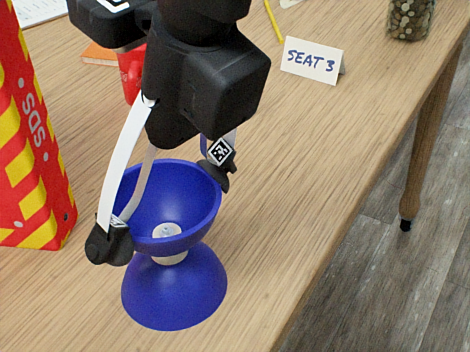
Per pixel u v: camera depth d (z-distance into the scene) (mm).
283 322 547
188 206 544
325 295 1495
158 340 534
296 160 722
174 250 481
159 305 531
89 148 747
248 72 322
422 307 1467
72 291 578
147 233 533
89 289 579
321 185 687
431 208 1725
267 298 566
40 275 594
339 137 755
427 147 1421
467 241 1628
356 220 1693
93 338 538
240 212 655
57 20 1010
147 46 337
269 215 650
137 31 374
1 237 613
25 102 521
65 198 614
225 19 298
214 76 316
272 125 778
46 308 564
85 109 812
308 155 729
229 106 334
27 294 577
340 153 731
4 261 609
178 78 335
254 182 692
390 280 1529
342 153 731
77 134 769
